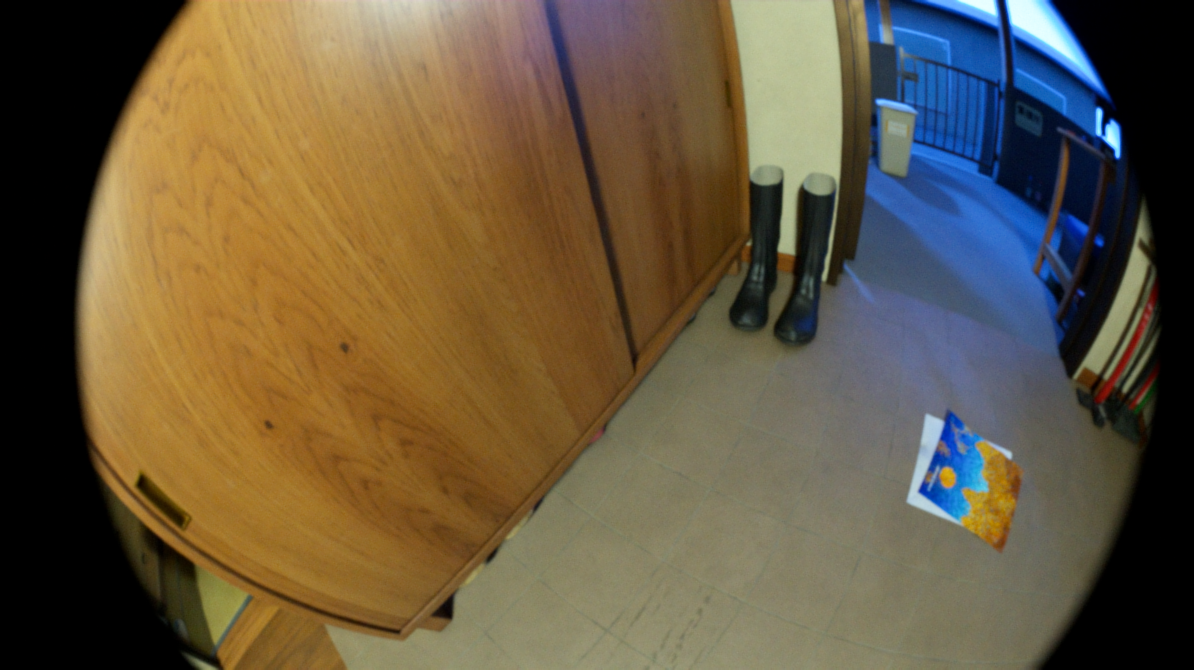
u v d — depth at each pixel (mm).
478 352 337
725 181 752
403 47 169
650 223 554
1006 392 444
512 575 475
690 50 491
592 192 428
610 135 418
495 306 339
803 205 664
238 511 132
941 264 830
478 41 215
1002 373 482
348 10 114
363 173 193
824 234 664
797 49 523
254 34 61
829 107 577
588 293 450
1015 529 236
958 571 262
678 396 708
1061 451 248
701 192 668
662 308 670
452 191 262
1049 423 316
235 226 119
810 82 563
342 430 228
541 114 303
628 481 587
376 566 267
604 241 477
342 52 132
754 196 714
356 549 245
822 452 536
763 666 292
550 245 374
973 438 421
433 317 285
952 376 544
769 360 726
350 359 226
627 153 456
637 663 338
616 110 410
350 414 234
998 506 294
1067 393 316
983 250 832
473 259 302
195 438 102
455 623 402
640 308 605
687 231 665
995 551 238
